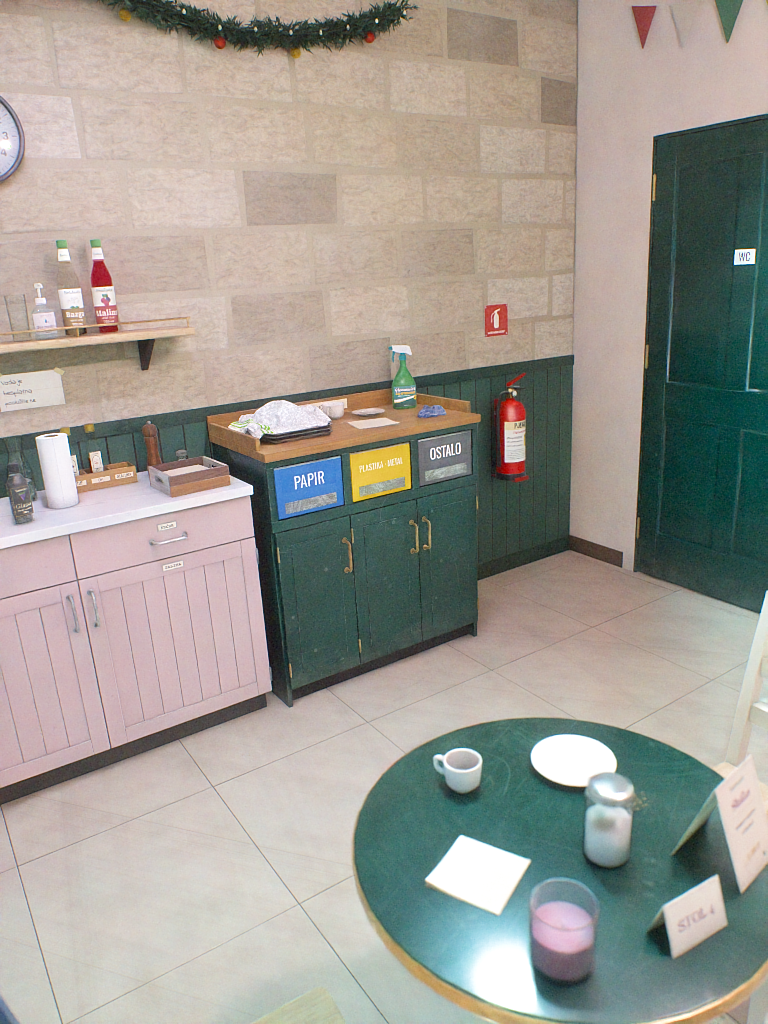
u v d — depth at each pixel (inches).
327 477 106.12
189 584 98.92
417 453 113.89
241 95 106.59
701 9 117.45
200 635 101.51
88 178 98.12
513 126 134.50
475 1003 33.57
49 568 88.14
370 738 103.88
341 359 125.74
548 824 44.19
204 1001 66.17
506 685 115.23
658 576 149.85
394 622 118.78
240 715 110.78
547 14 132.89
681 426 138.29
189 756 101.96
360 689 116.47
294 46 106.69
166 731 104.54
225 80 104.85
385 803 46.81
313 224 117.45
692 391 134.56
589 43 136.12
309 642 110.50
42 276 97.77
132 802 93.22
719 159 120.88
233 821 89.02
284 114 110.77
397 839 43.72
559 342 153.08
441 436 115.84
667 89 125.52
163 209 104.29
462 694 113.49
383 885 40.40
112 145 98.74
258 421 110.02
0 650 87.30
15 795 94.51
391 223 125.08
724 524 134.88
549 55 135.31
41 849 85.80
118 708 96.99
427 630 123.36
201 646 101.97
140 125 100.10
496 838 43.34
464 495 121.14
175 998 66.57
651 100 128.46
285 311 118.17
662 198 131.05
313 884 78.95
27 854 85.10
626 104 132.69
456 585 124.48
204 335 111.82
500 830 43.95
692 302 130.80
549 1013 32.67
